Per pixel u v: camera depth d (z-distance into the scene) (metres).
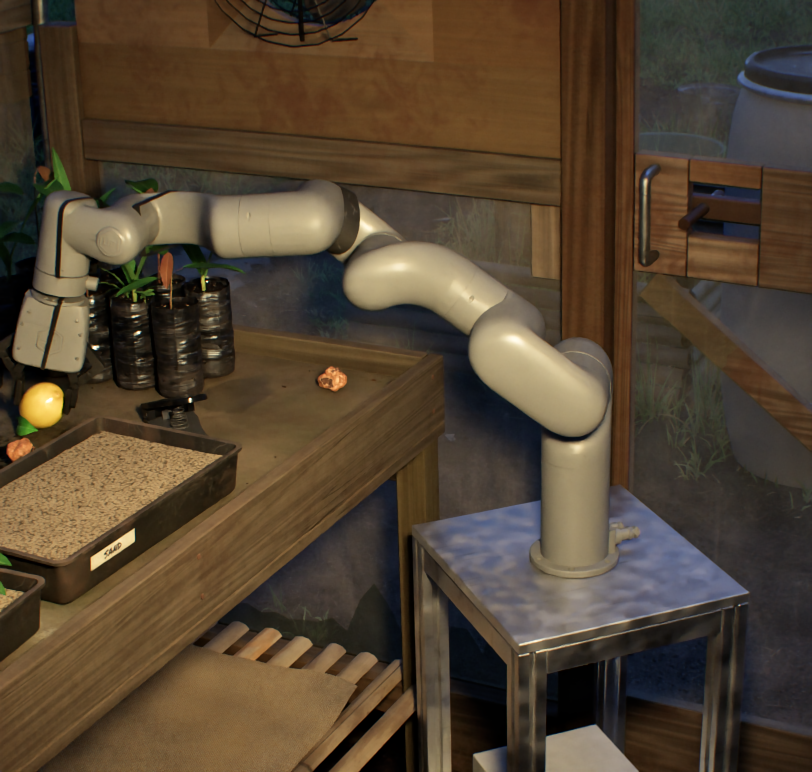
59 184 2.697
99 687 1.973
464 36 2.592
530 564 2.467
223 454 2.310
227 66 2.807
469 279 2.312
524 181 2.624
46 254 2.384
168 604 2.074
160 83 2.880
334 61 2.712
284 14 2.733
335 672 2.911
